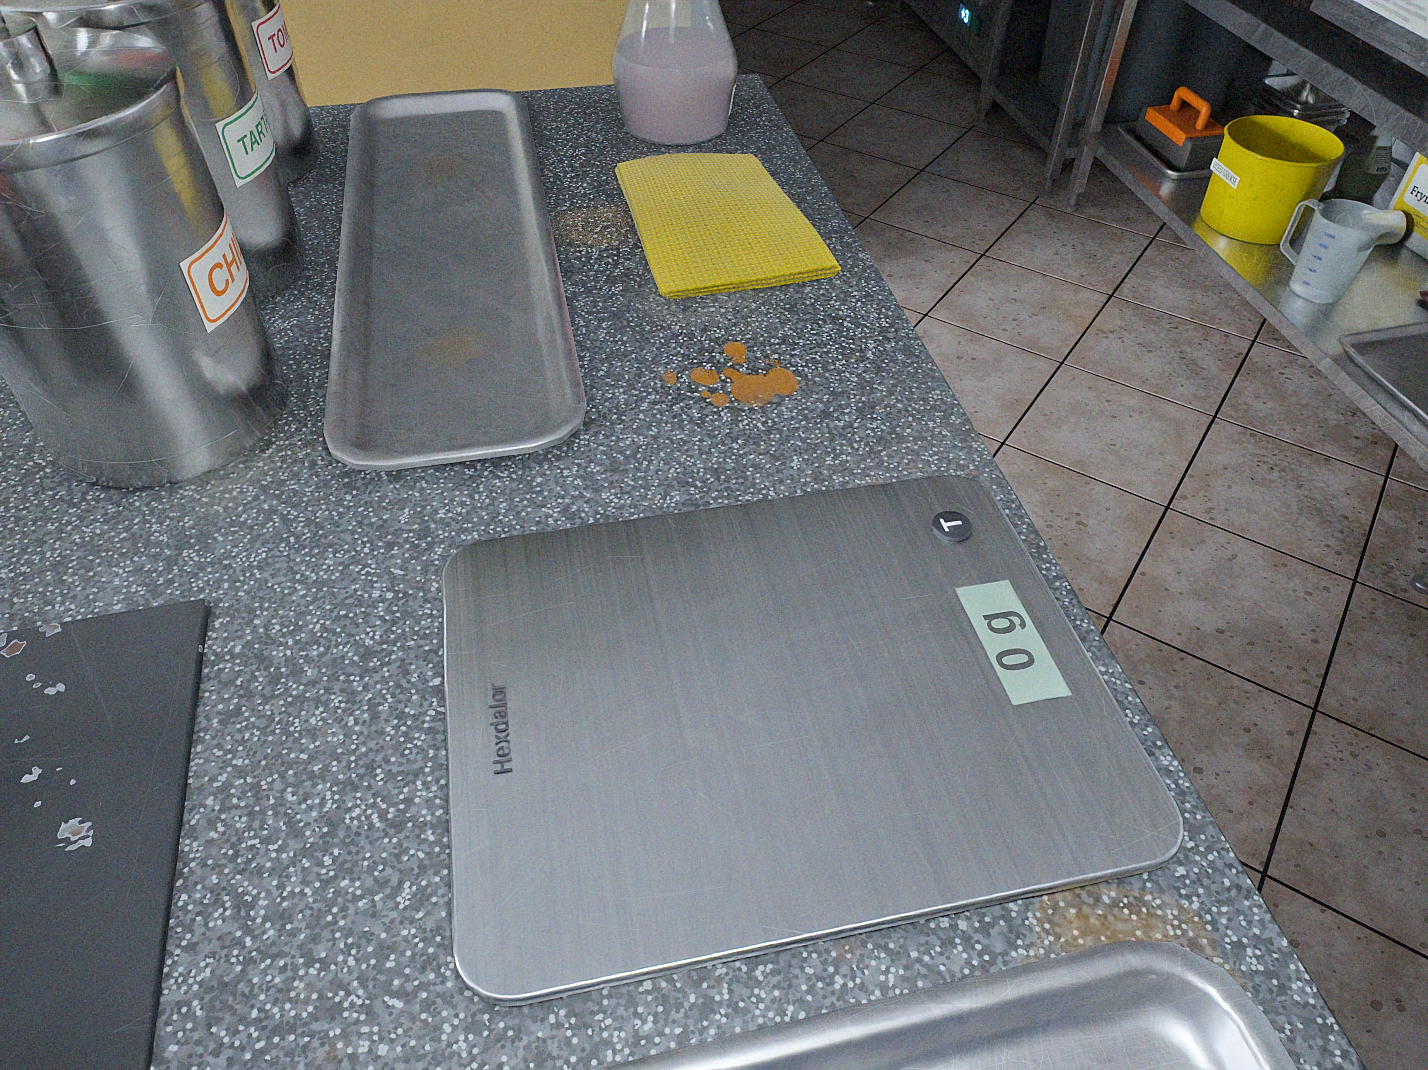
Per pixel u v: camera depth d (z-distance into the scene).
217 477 0.495
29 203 0.386
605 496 0.489
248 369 0.490
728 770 0.364
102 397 0.448
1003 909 0.347
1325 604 1.612
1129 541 1.706
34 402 0.456
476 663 0.396
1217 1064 0.309
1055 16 2.543
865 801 0.356
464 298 0.605
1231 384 2.018
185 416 0.471
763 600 0.420
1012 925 0.343
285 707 0.402
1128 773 0.365
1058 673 0.395
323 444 0.513
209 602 0.436
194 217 0.436
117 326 0.430
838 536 0.447
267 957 0.333
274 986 0.327
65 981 0.322
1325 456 1.865
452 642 0.403
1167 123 2.205
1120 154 2.277
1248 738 1.435
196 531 0.469
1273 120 2.028
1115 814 0.353
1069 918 0.345
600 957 0.316
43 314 0.417
